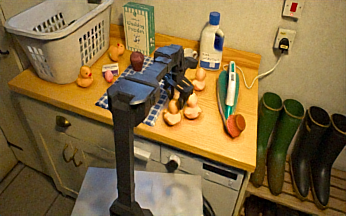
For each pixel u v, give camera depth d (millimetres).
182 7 1228
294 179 1276
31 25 1096
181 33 1308
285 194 1256
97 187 810
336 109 1205
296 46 1120
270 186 1275
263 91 1309
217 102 1019
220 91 998
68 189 1518
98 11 1100
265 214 1471
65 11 1301
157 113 954
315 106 1225
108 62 1240
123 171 512
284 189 1278
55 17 1326
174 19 1279
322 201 1172
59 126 1144
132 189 535
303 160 1266
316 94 1205
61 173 1443
